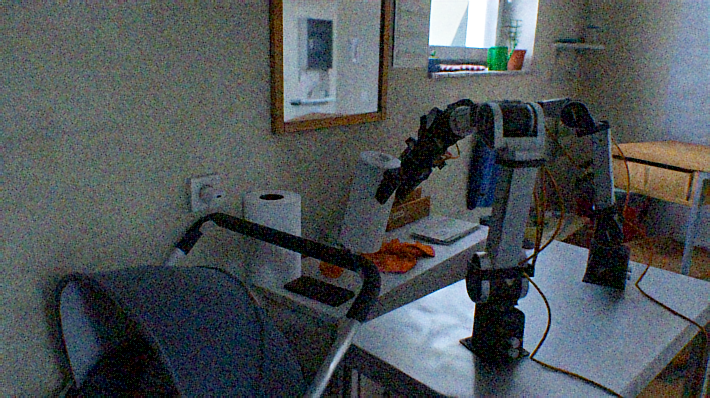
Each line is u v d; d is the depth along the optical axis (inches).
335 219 67.69
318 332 46.47
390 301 50.75
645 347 39.29
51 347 42.64
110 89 42.66
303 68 58.05
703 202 89.05
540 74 112.85
